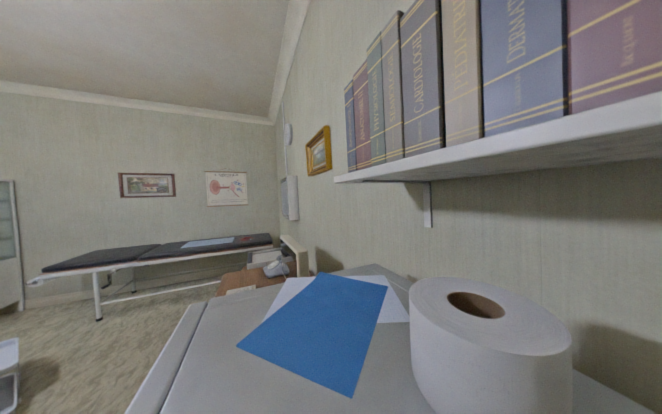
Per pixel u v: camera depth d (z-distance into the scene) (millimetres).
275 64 1675
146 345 1383
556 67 116
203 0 1119
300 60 1329
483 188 318
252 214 2790
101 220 2134
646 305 190
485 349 121
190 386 174
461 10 164
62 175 2010
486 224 317
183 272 2368
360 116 323
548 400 115
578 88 106
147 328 1567
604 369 216
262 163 2845
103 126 2138
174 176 2399
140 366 1209
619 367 206
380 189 576
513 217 284
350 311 277
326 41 891
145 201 2290
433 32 185
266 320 262
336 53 801
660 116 80
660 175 180
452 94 175
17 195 1886
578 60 105
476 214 331
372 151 292
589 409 147
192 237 2486
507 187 288
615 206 203
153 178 2314
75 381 1120
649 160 184
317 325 249
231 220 2675
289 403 157
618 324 205
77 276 2058
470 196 338
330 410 151
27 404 999
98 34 1326
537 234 261
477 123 157
